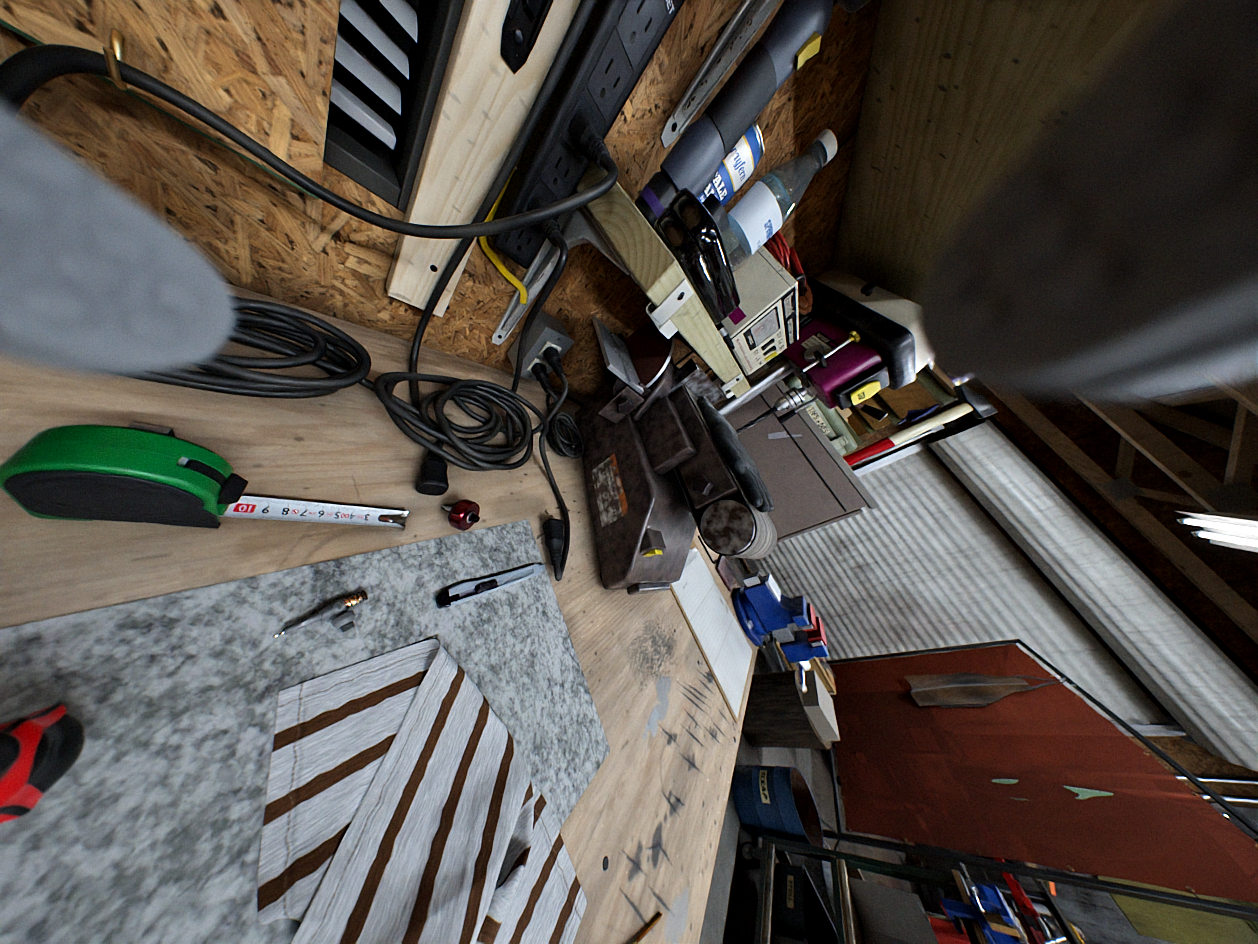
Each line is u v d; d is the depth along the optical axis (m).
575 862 0.235
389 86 0.231
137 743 0.138
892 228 0.464
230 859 0.140
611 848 0.259
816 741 1.556
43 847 0.115
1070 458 2.025
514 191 0.286
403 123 0.260
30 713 0.126
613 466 0.470
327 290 0.309
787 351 0.637
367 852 0.165
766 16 0.261
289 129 0.208
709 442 0.402
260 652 0.177
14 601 0.135
